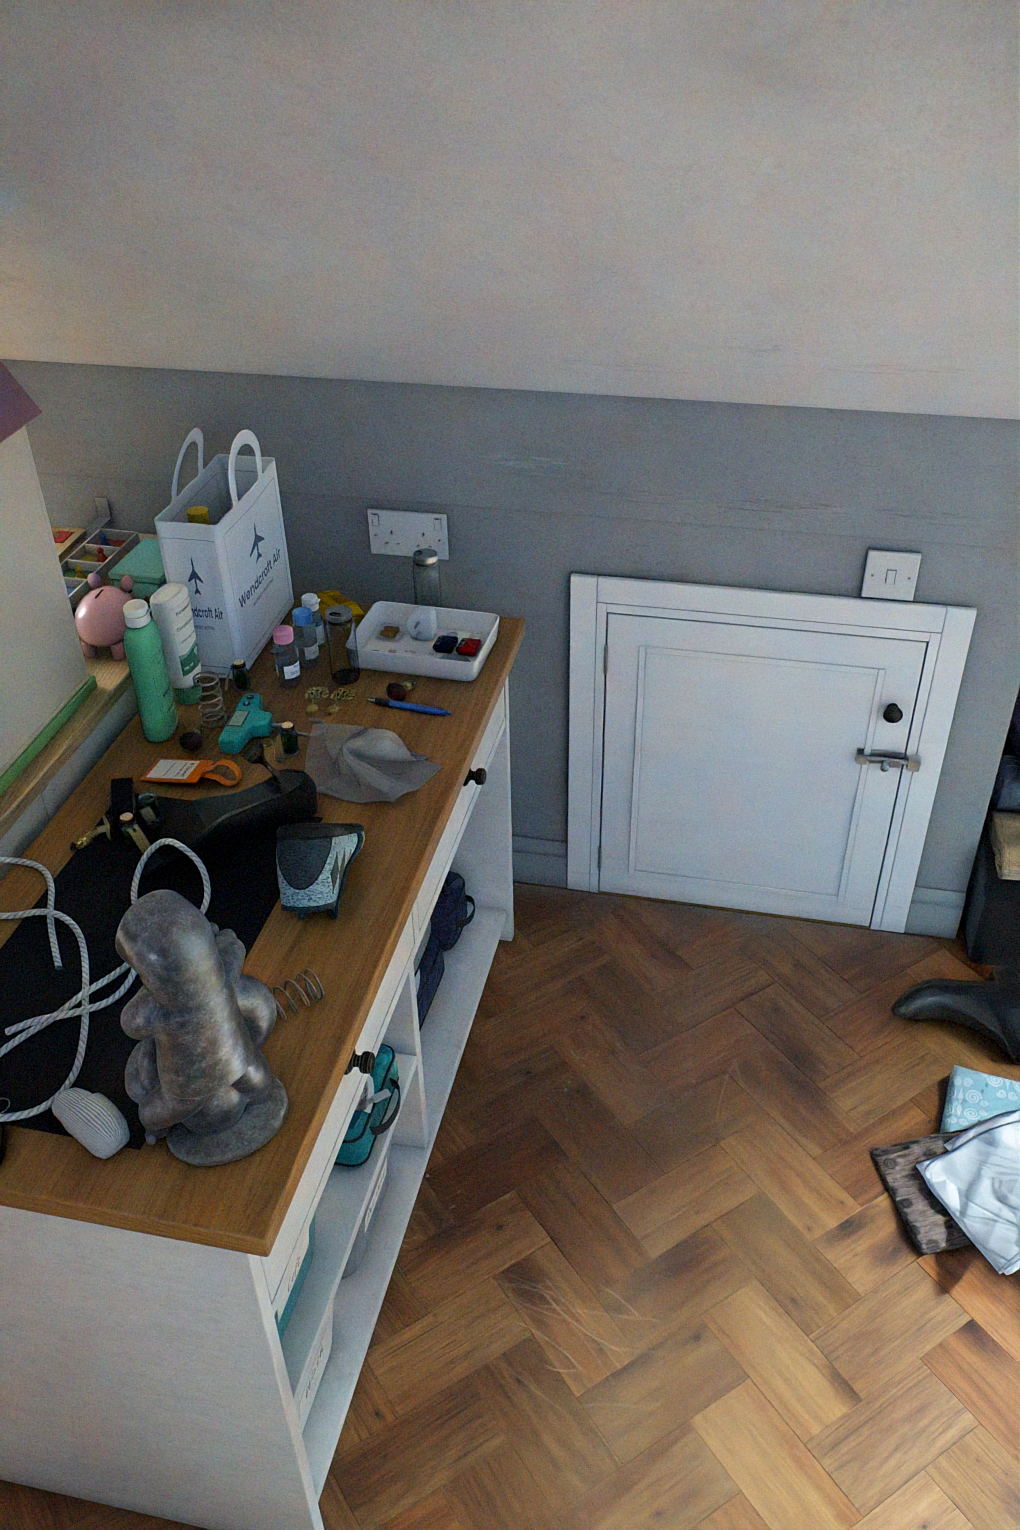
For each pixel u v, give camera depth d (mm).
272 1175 1276
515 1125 2224
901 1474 1742
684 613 2268
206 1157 1281
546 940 2593
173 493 1933
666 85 1152
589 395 2086
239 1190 1263
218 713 1947
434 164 1354
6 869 1710
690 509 2164
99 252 1716
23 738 1768
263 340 2006
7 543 1679
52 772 1792
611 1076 2307
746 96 1155
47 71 1255
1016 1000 2343
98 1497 1718
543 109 1218
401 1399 1838
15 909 1602
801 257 1477
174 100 1283
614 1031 2393
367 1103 1768
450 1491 1735
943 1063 2320
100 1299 1385
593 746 2484
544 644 2391
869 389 1903
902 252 1433
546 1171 2147
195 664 1947
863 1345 1891
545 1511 1712
